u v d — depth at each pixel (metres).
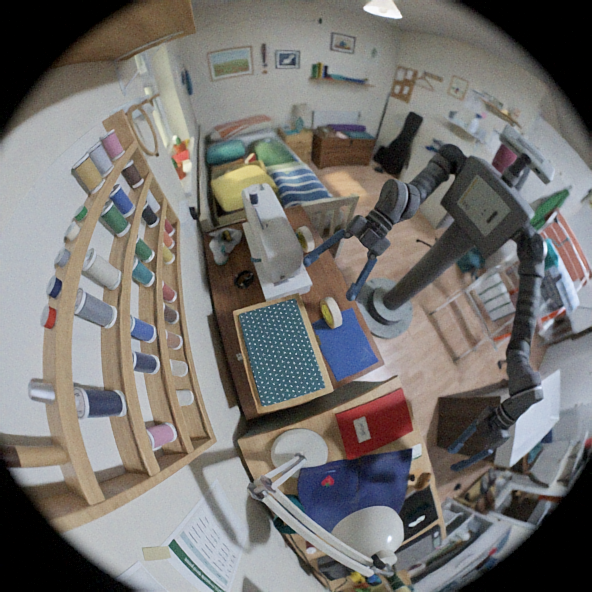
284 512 0.136
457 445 0.286
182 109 0.863
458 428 0.881
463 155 0.438
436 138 1.565
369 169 2.454
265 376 0.480
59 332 0.075
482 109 0.758
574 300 0.299
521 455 0.332
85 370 0.119
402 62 1.112
